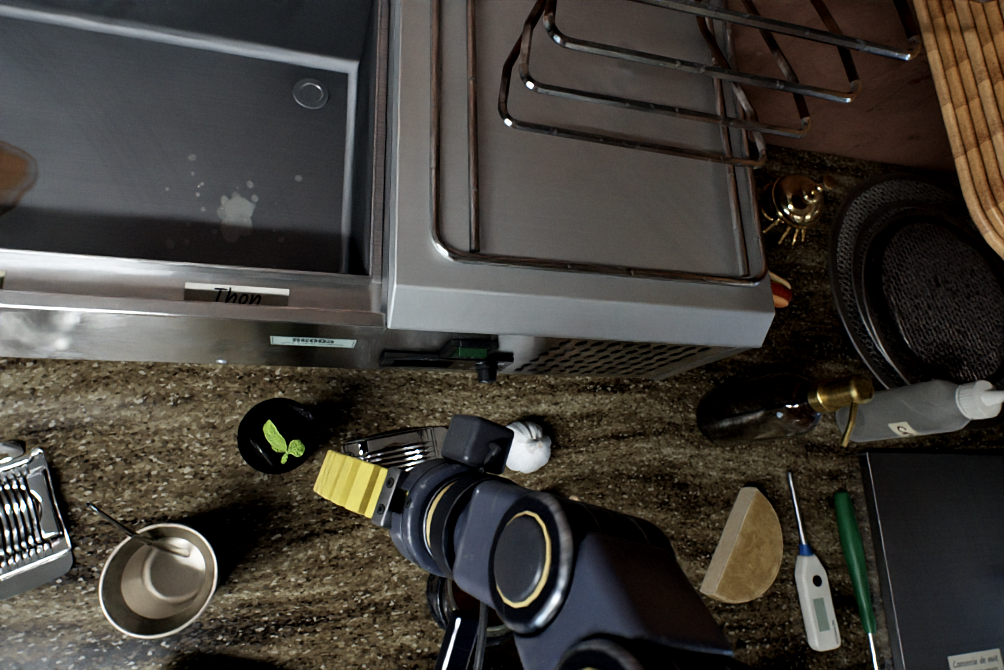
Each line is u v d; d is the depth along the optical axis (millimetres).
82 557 590
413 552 282
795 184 920
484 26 533
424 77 501
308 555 647
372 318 463
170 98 653
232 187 646
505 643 679
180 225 620
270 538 641
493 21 537
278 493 655
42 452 598
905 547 846
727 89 597
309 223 659
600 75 555
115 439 625
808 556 801
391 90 530
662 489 784
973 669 823
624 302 498
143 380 647
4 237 571
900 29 770
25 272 433
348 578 652
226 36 678
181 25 661
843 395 630
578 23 565
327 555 652
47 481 590
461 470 297
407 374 730
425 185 474
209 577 529
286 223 652
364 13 652
